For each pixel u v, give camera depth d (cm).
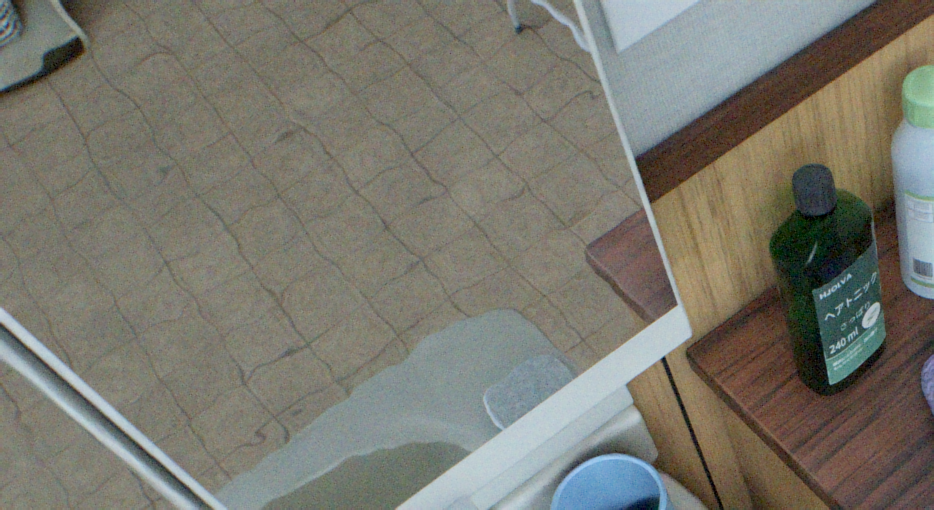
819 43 72.3
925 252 79.9
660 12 63.1
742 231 80.7
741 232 80.7
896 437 79.5
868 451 79.3
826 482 78.5
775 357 83.6
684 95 68.8
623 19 61.8
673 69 66.9
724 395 83.3
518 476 80.1
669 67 66.6
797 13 70.2
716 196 76.5
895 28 75.2
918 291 84.1
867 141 82.9
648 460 87.1
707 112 70.5
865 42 74.2
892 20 74.5
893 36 75.6
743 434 92.2
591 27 61.2
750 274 84.5
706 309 83.9
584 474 78.5
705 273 81.1
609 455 78.0
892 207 88.8
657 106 68.0
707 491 100.8
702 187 75.1
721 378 83.3
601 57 63.0
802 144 78.6
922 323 83.6
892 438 79.5
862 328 77.7
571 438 81.1
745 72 70.7
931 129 71.5
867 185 86.4
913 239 79.3
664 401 88.0
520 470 79.8
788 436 80.5
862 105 79.9
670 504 77.6
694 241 78.1
